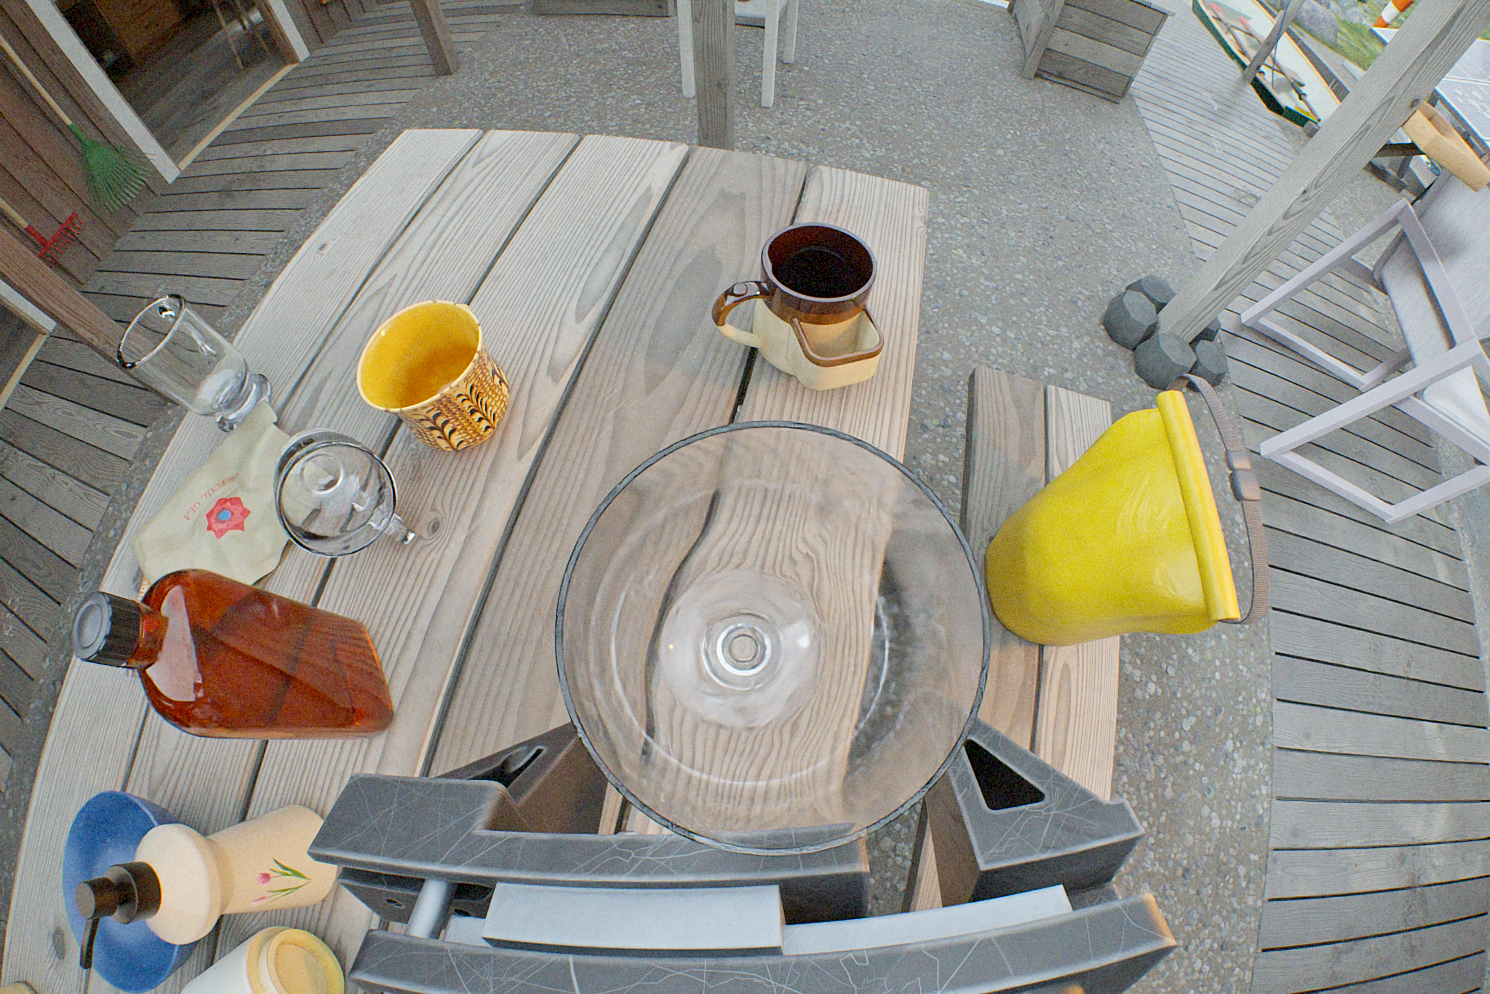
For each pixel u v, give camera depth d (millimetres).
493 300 481
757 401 446
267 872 231
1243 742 1024
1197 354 1345
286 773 312
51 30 910
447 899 64
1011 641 664
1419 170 2634
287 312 475
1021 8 2295
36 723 858
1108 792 590
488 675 353
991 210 1661
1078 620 526
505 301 481
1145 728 1041
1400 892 839
